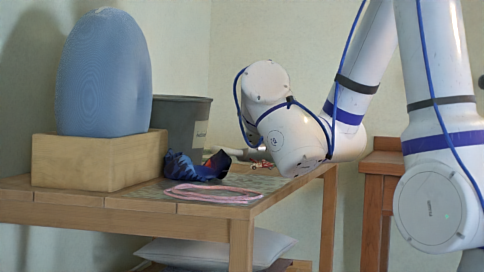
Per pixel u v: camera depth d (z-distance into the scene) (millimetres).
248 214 1748
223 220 1765
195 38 3411
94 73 1874
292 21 3522
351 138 2096
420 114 1742
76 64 1874
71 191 1859
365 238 3029
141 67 2057
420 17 1721
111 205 1803
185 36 3291
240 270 1757
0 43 2008
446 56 1730
